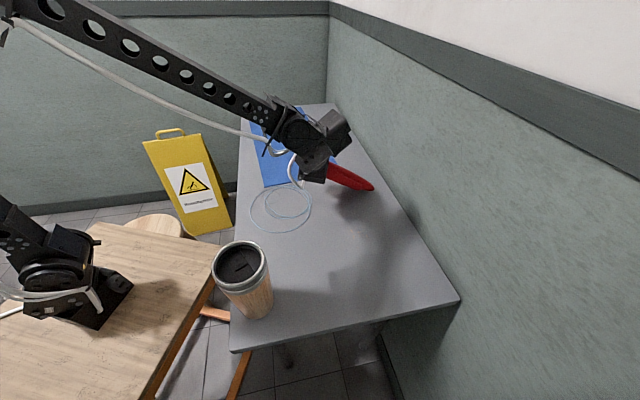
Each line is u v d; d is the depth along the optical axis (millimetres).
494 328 417
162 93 1197
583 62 254
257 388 941
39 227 329
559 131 278
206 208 1401
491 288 412
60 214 1590
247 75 1216
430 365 646
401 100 608
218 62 1148
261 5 1020
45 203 1525
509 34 325
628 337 249
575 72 262
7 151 1249
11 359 396
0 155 1257
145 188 1597
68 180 1441
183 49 1083
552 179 298
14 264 321
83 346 411
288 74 1253
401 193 673
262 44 1131
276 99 360
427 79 501
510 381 400
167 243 568
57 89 1097
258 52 1152
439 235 532
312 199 694
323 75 1293
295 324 447
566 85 267
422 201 578
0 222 279
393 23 588
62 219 1559
